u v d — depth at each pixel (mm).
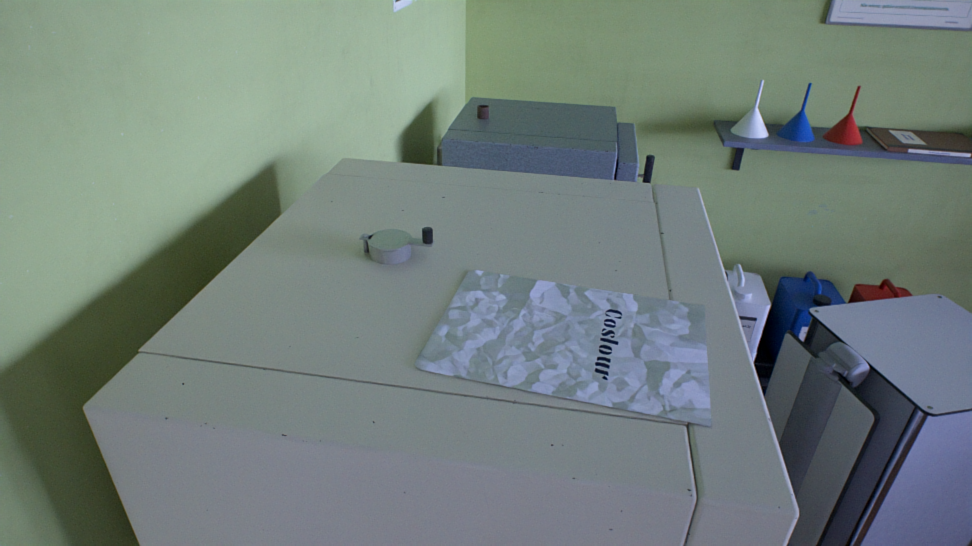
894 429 1519
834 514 1615
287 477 473
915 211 2307
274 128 948
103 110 609
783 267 2507
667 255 695
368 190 832
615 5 2129
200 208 783
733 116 2247
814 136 2121
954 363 1563
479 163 1537
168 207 722
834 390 1552
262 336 552
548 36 2216
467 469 435
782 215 2400
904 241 2370
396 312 589
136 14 640
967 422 1484
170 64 699
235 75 829
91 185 605
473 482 440
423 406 480
